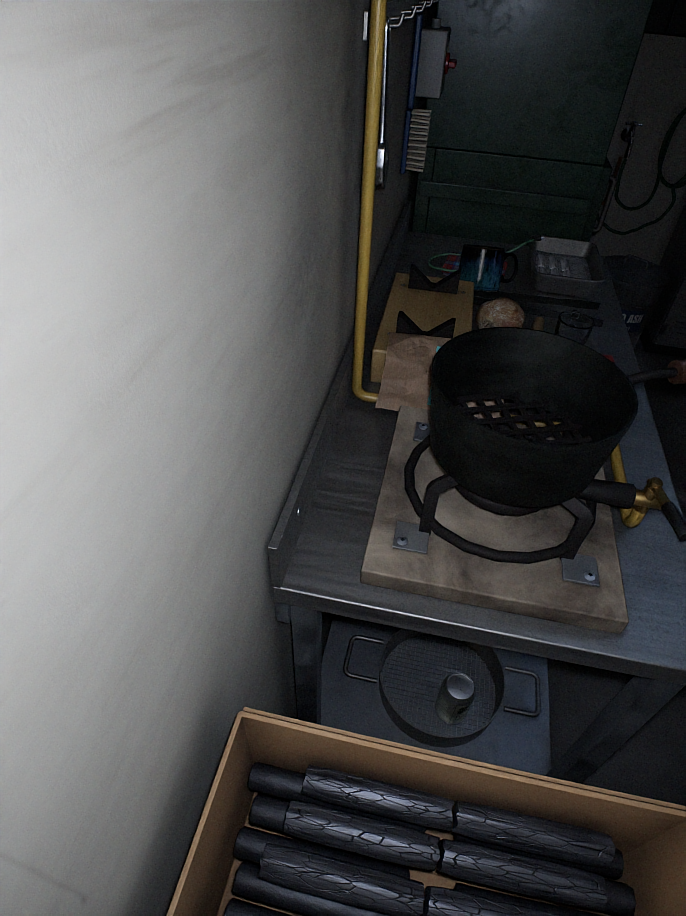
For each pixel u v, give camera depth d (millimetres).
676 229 2476
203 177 335
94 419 269
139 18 244
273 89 419
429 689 1194
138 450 317
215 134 340
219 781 482
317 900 503
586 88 1283
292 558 725
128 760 372
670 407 2329
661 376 666
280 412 608
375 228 1051
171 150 293
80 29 210
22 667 245
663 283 2361
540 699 1122
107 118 237
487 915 464
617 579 680
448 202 1527
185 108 299
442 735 1125
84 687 301
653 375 664
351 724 1135
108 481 291
